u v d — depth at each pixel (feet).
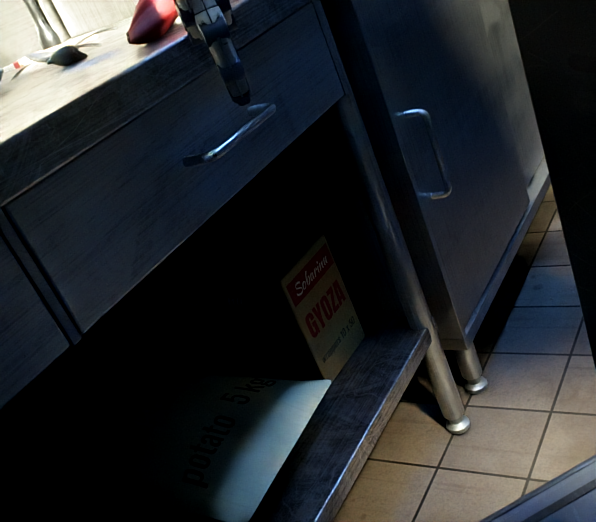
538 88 0.634
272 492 3.153
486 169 4.410
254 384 3.409
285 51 2.778
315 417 3.487
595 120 0.581
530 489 3.623
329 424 3.405
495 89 4.584
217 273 3.667
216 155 2.260
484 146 4.399
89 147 1.976
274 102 2.710
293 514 2.997
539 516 2.423
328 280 3.651
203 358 4.065
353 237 3.955
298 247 3.601
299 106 2.838
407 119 3.599
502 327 4.821
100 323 4.417
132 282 2.125
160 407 3.389
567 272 5.087
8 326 1.801
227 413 3.227
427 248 3.762
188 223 2.321
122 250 2.100
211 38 1.885
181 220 2.296
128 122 2.144
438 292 3.897
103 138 2.017
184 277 3.794
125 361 4.561
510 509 2.498
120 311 4.545
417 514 3.745
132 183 2.140
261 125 2.642
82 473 3.331
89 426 3.559
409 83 3.632
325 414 3.479
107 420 3.488
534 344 4.556
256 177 4.035
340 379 3.675
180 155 2.304
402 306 3.797
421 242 3.758
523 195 4.928
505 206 4.645
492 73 4.553
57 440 4.142
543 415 4.016
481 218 4.316
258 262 3.620
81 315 1.977
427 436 4.204
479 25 4.410
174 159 2.282
